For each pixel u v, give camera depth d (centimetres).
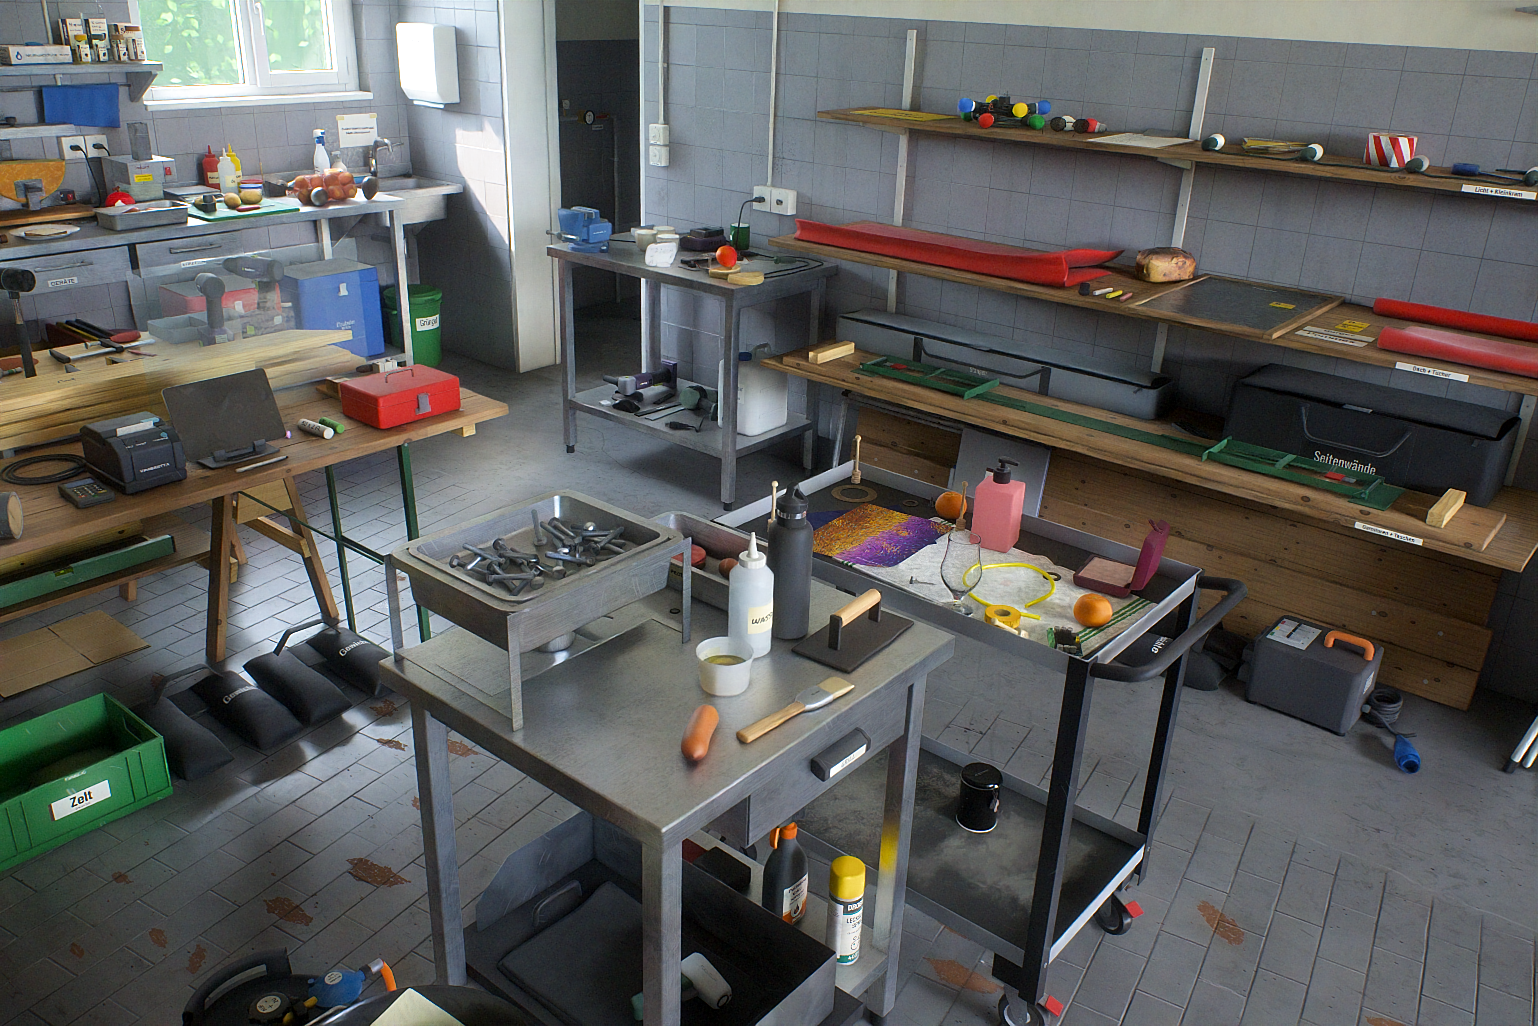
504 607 170.7
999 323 433.9
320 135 565.3
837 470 275.5
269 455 293.8
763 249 493.3
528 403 575.7
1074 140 363.8
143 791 291.3
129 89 512.9
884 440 469.5
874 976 227.6
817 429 495.6
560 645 192.7
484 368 624.0
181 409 282.6
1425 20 326.4
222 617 351.8
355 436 307.5
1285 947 262.1
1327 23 341.5
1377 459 335.4
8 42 476.8
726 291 430.2
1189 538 395.8
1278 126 356.5
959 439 448.7
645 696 186.0
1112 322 406.6
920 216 442.1
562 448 522.7
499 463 504.5
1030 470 418.6
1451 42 324.0
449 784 202.8
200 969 246.6
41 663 349.4
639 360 645.6
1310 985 252.3
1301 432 346.3
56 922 257.3
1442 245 338.2
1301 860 288.7
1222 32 359.7
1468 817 306.0
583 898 236.9
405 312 568.1
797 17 451.6
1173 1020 242.5
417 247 642.8
